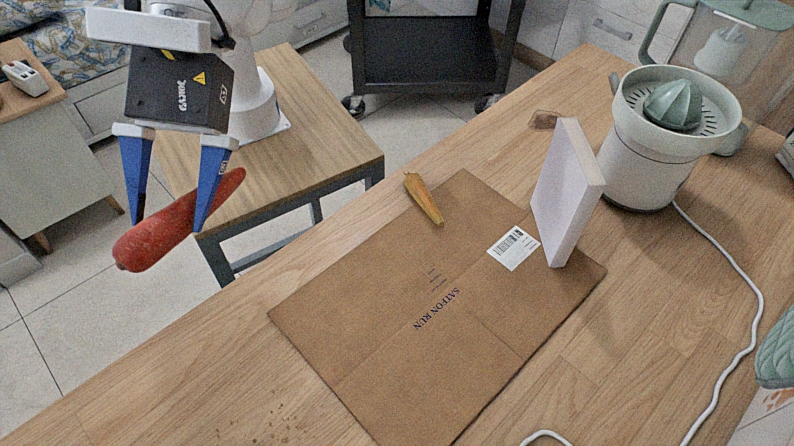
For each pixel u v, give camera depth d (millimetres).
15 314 1605
